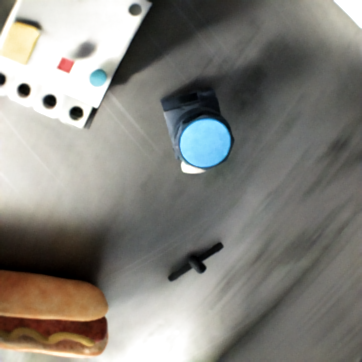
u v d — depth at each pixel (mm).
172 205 241
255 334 296
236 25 198
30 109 201
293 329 263
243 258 268
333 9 199
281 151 236
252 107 221
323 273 267
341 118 232
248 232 259
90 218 237
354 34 207
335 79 219
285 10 197
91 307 221
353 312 222
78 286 231
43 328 218
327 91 222
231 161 234
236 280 276
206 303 282
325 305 248
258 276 278
